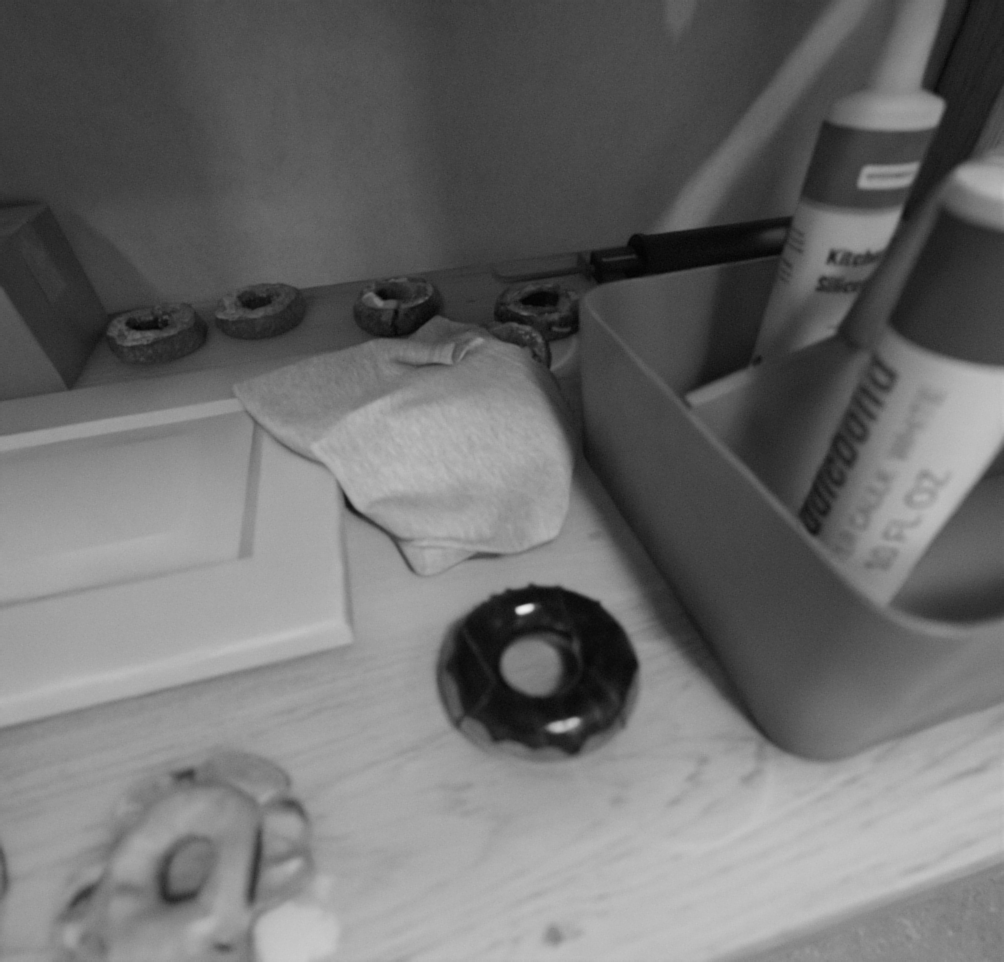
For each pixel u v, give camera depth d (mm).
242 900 209
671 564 307
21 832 243
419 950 208
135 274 629
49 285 511
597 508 376
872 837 230
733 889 218
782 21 628
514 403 396
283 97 560
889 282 239
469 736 266
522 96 611
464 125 615
